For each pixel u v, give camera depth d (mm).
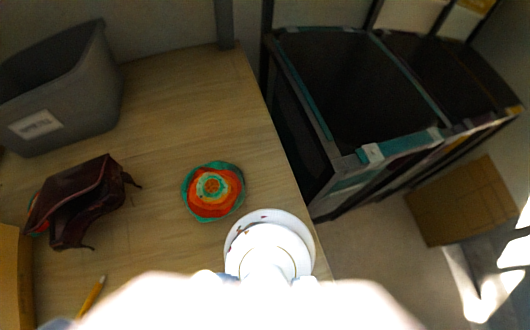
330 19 546
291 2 471
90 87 259
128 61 442
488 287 944
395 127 562
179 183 313
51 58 293
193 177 304
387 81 540
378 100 595
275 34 508
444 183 1048
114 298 222
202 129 363
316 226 1194
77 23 316
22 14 224
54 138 286
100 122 313
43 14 255
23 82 287
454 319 946
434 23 606
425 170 860
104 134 339
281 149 359
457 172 968
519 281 733
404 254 1147
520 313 687
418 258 1138
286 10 489
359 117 715
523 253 727
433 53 648
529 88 540
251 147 355
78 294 212
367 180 637
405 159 634
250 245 115
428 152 482
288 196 321
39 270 212
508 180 721
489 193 811
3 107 178
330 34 545
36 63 280
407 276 1082
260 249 112
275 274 75
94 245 250
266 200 314
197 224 287
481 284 1000
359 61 621
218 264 265
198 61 452
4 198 248
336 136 359
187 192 294
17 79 272
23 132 235
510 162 700
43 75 309
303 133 480
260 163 342
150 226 277
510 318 747
